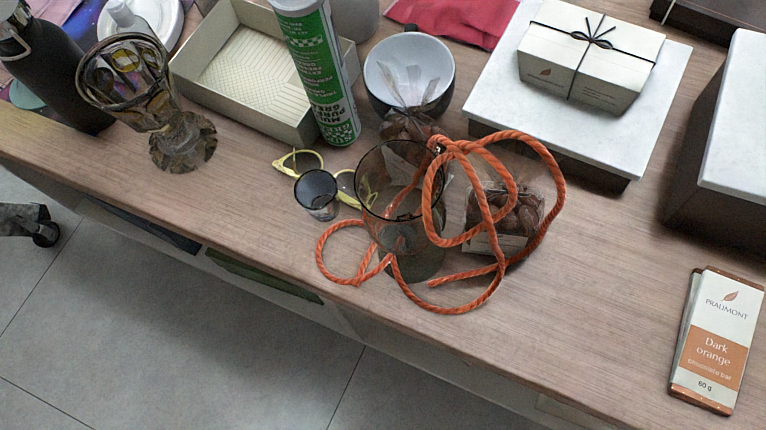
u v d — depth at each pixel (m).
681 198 0.561
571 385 0.544
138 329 1.439
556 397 0.561
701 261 0.582
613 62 0.548
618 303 0.572
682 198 0.557
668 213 0.591
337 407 1.321
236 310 1.437
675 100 0.659
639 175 0.562
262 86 0.714
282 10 0.454
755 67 0.530
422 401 1.310
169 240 1.286
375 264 0.611
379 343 1.248
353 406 1.319
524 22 0.649
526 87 0.613
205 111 0.711
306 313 1.289
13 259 1.549
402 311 0.587
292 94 0.705
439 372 1.212
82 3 0.803
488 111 0.605
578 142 0.581
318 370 1.359
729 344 0.530
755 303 0.543
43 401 1.386
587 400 0.538
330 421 1.310
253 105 0.704
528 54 0.562
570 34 0.560
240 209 0.651
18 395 1.398
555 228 0.609
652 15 0.703
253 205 0.652
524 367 0.555
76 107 0.663
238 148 0.685
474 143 0.441
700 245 0.588
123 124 0.714
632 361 0.548
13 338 1.458
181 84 0.686
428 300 0.590
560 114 0.596
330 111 0.589
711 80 0.607
